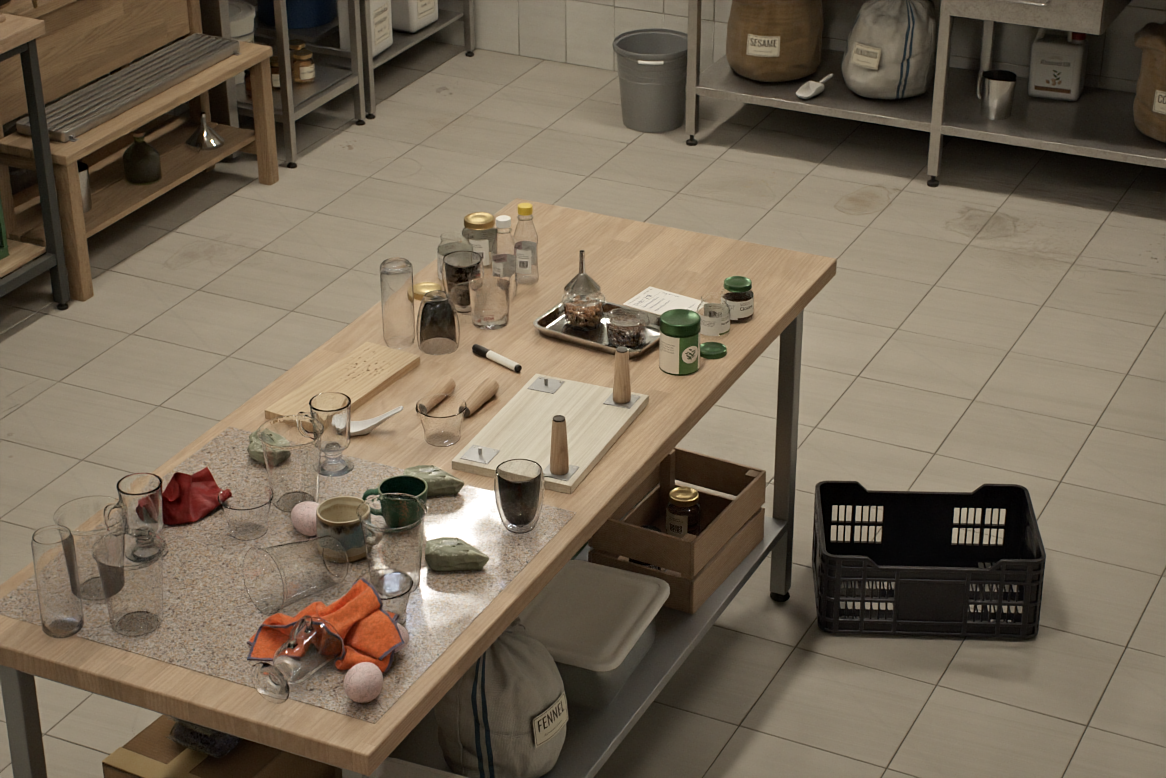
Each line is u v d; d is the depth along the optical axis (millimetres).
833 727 4881
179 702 3518
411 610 3727
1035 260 7023
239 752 4078
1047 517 5657
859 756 4791
